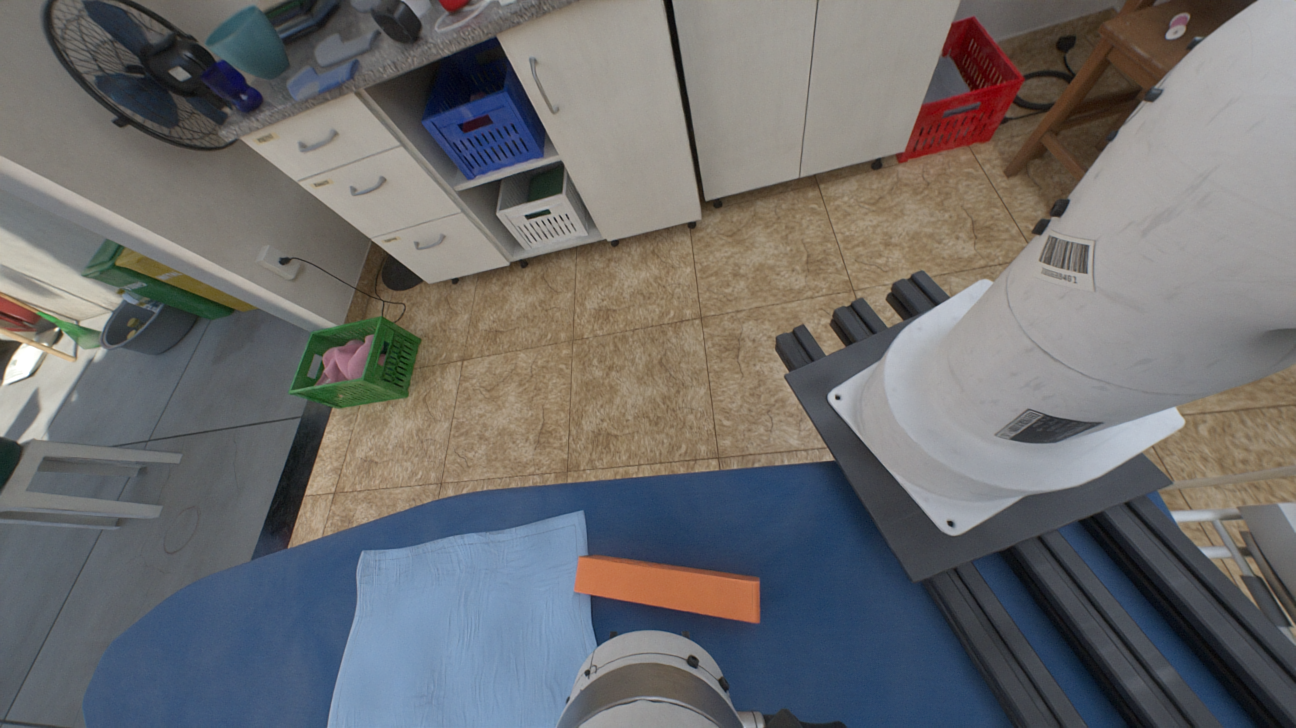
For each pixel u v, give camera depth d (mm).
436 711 352
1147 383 134
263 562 475
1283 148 82
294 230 1768
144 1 1303
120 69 1221
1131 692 226
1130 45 916
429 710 354
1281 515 253
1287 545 250
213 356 2262
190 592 487
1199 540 866
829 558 317
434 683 362
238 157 1598
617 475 1298
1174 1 928
